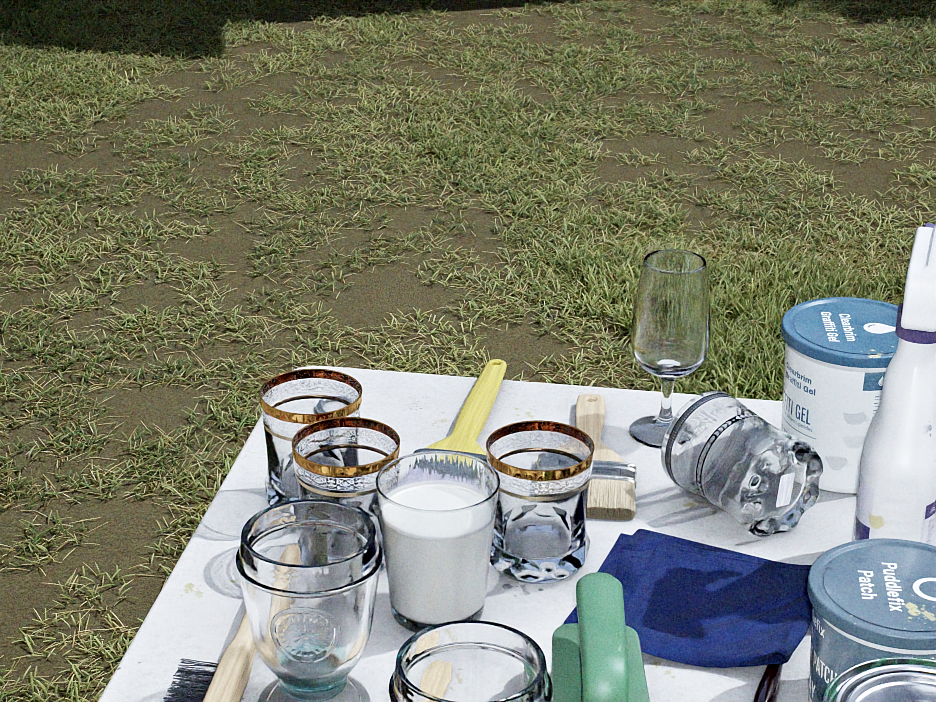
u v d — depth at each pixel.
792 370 1.448
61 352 3.434
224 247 3.912
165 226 3.999
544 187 4.212
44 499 2.918
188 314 3.596
